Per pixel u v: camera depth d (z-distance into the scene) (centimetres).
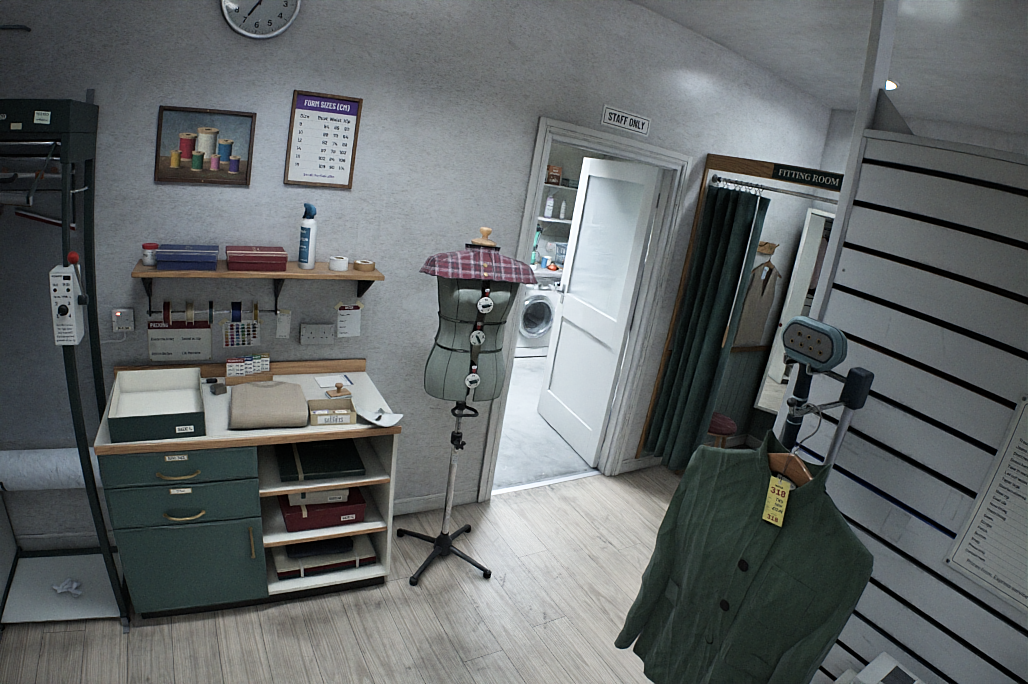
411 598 225.4
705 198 319.5
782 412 128.7
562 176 575.5
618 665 205.8
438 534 272.8
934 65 205.3
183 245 181.5
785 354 105.5
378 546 231.1
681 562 114.0
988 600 81.8
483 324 232.2
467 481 299.2
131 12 145.5
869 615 104.9
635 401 345.6
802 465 91.6
